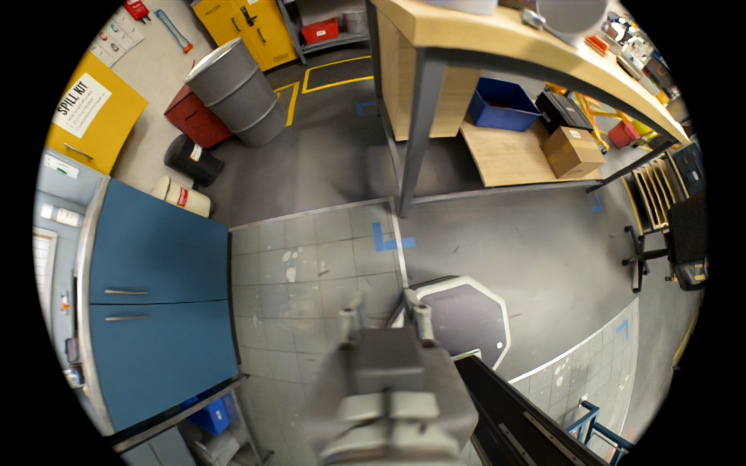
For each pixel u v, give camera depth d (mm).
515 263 824
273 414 721
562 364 611
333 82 1319
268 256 973
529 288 779
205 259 734
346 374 79
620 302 599
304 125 1201
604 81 108
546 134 785
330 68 1404
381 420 51
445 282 615
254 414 720
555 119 686
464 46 144
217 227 853
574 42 95
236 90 723
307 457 617
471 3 103
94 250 187
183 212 620
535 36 103
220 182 1174
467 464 509
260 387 775
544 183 911
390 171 1024
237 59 595
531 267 804
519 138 791
